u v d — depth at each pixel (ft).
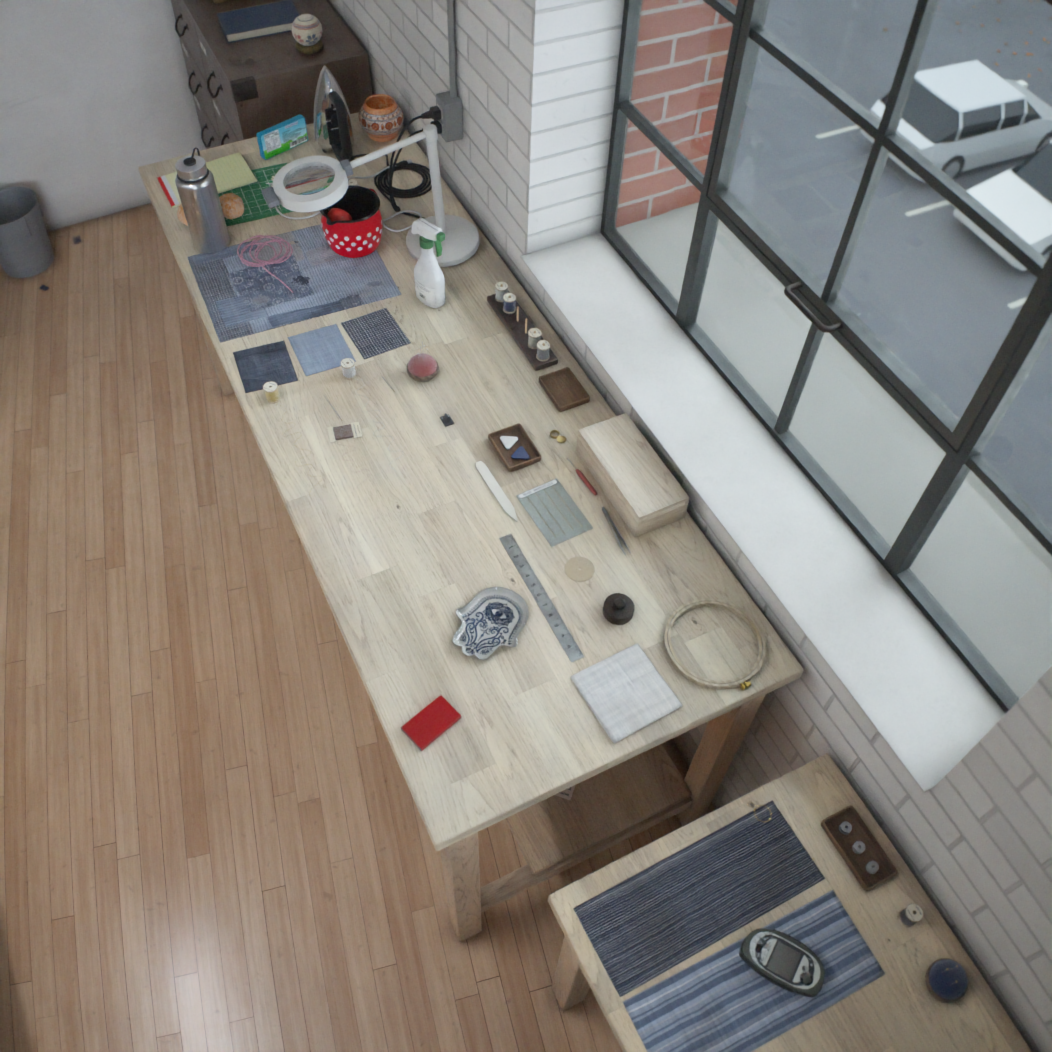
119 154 12.315
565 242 7.859
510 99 7.021
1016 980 5.059
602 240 7.882
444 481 6.756
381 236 8.126
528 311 7.817
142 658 9.011
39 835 8.004
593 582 6.294
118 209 12.882
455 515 6.584
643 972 5.280
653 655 5.990
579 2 6.289
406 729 5.622
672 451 6.570
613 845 7.663
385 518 6.552
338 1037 7.194
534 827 7.520
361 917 7.717
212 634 9.179
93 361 11.248
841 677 5.592
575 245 7.835
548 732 5.670
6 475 10.229
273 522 9.966
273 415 7.072
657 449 6.843
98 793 8.241
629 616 6.067
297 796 8.282
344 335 7.588
